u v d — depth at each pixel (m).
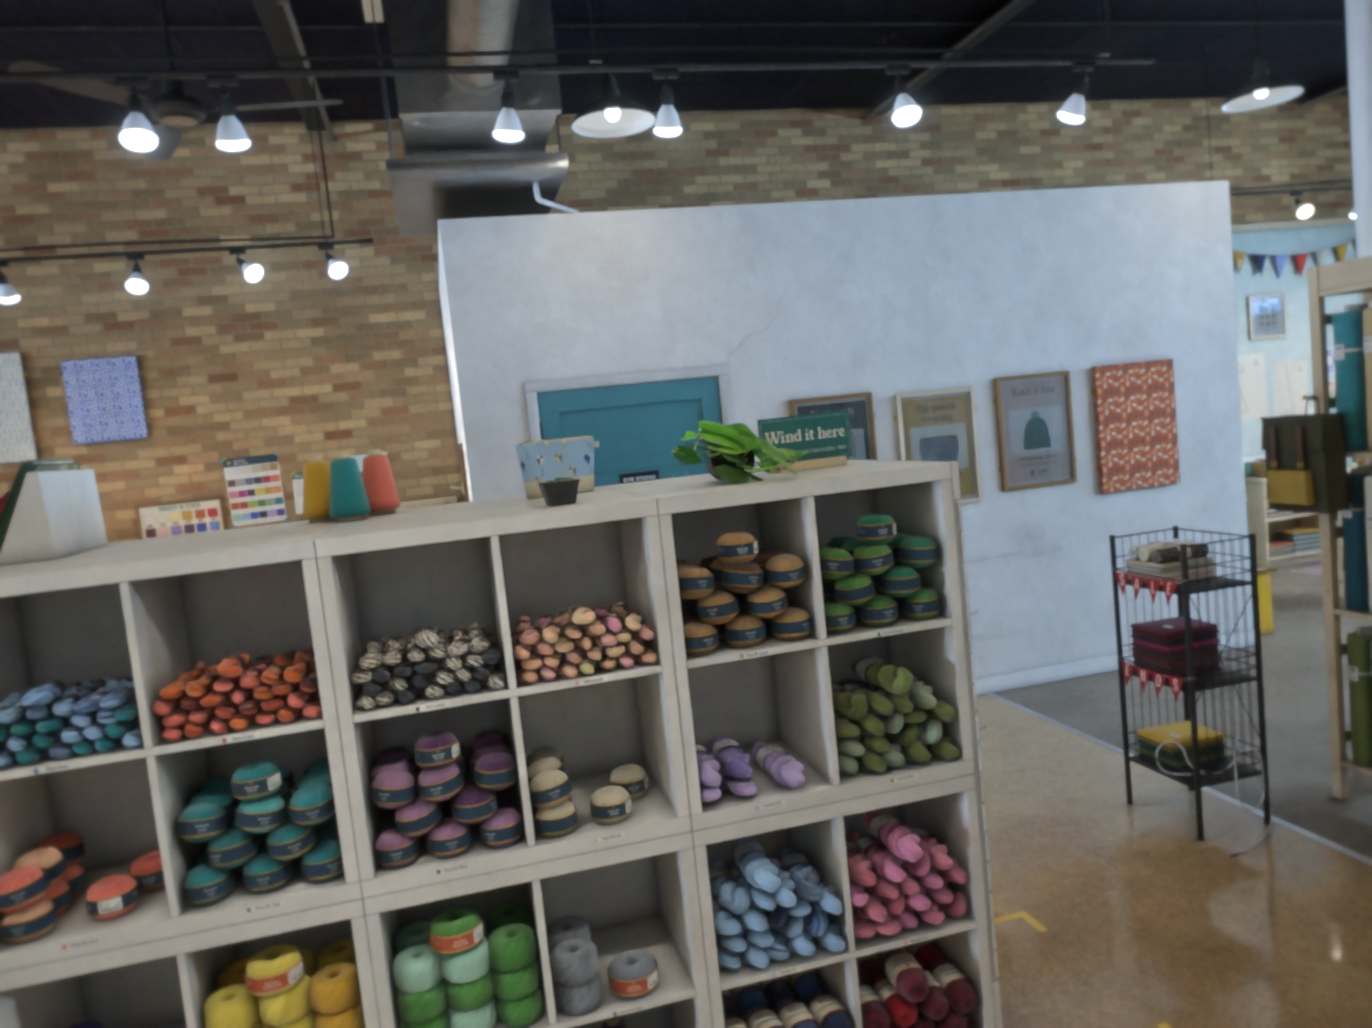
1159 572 3.852
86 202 6.558
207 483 6.838
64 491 2.321
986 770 4.683
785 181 7.720
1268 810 3.823
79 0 4.831
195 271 6.742
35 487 2.188
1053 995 2.894
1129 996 2.852
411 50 4.117
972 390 5.729
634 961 2.296
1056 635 5.986
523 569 2.486
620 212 5.196
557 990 2.216
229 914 1.998
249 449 6.891
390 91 6.459
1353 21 3.891
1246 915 3.211
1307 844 3.642
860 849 2.499
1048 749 4.872
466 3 3.372
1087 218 5.871
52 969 1.925
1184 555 3.661
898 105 3.602
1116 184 8.435
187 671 2.250
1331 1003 2.728
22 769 1.894
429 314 7.130
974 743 2.394
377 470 2.585
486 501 2.744
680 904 2.322
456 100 4.172
